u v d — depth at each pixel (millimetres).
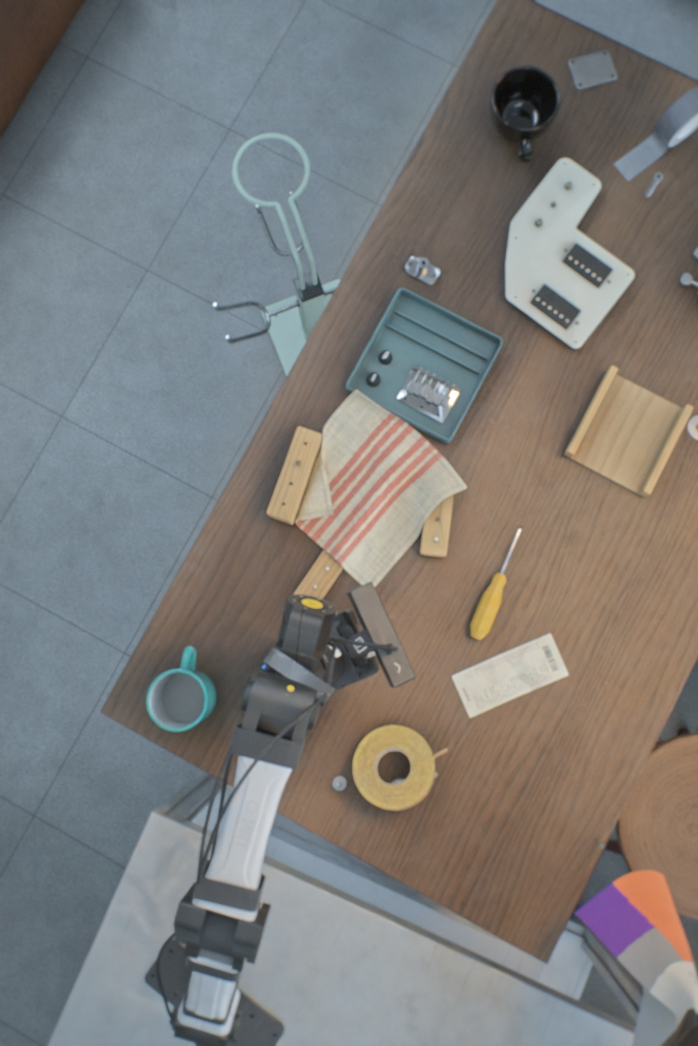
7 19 2209
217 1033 1225
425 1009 1378
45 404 2321
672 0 1513
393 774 1374
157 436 2307
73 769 2213
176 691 1388
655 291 1458
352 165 2387
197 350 2333
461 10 2435
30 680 2239
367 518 1401
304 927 1394
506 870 1355
